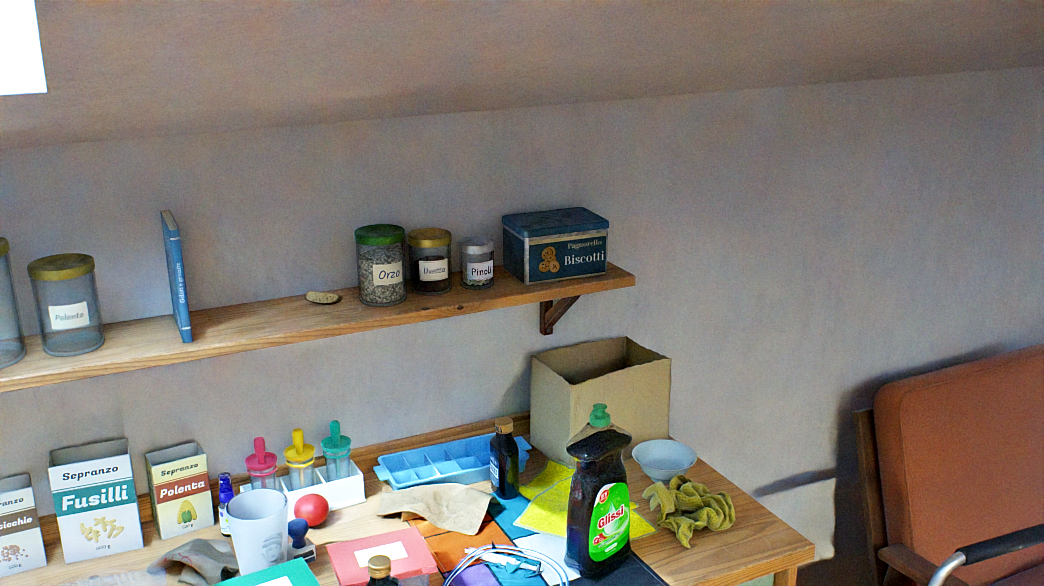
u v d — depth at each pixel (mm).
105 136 1460
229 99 1353
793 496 2384
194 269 1604
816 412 2331
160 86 1226
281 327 1546
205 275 1615
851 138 2124
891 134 2170
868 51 1764
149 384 1629
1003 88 2277
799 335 2232
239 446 1730
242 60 1168
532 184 1824
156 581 1521
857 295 2273
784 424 2297
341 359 1764
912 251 2308
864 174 2171
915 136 2203
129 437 1641
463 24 1165
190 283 1608
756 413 2247
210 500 1649
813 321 2238
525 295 1689
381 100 1518
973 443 2240
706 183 1994
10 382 1372
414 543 1489
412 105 1595
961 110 2240
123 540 1588
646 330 2040
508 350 1910
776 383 2246
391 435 1855
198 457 1617
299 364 1732
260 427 1736
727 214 2041
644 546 1602
